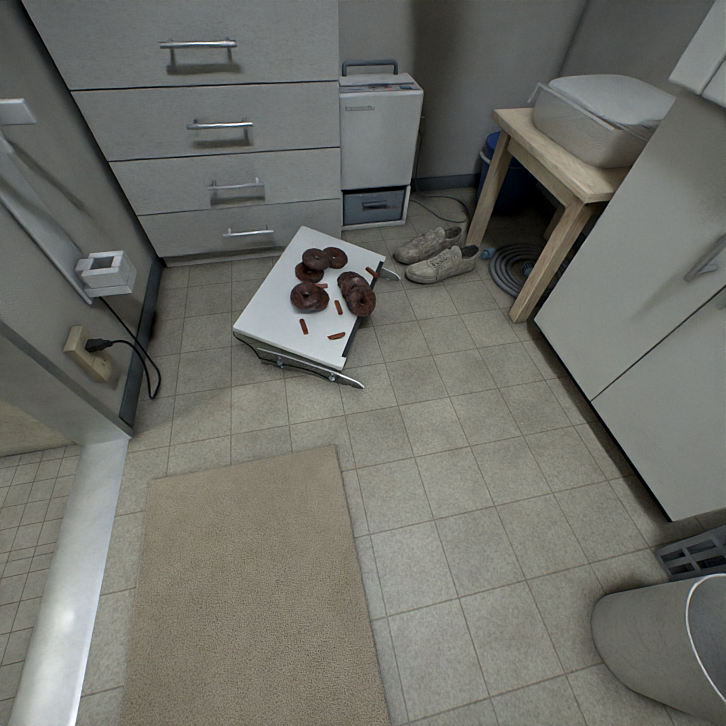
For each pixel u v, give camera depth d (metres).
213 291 1.202
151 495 0.788
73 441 0.847
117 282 0.766
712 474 0.635
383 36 1.165
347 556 0.727
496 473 0.850
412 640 0.656
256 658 0.627
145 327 1.054
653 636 0.521
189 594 0.681
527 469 0.858
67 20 0.730
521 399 0.977
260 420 0.918
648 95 0.875
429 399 0.969
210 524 0.755
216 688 0.602
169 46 0.761
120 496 0.796
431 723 0.592
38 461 0.838
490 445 0.893
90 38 0.757
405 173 1.292
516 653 0.649
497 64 1.296
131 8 0.734
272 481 0.814
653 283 0.687
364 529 0.768
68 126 0.828
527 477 0.846
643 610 0.556
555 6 1.194
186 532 0.745
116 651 0.636
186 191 1.050
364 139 1.169
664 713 0.606
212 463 0.847
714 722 0.472
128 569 0.712
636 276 0.719
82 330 0.726
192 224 1.136
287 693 0.601
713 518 0.801
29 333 0.613
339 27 1.124
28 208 0.641
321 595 0.686
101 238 0.896
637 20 1.051
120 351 0.903
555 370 1.040
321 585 0.695
